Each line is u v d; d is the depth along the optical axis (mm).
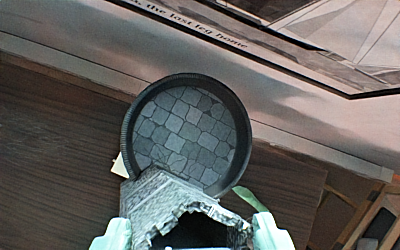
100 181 628
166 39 728
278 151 1687
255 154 711
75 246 616
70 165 614
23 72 591
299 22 443
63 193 611
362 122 911
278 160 725
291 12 424
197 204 196
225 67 798
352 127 1010
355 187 1810
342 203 1788
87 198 622
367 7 354
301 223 740
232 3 450
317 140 1477
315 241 1745
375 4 342
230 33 554
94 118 624
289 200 732
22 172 591
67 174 612
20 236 589
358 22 393
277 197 725
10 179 585
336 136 1240
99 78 1277
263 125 1458
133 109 316
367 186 1831
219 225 249
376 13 359
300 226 740
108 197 632
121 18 684
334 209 1775
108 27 773
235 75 840
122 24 720
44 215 602
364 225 1290
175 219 192
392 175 1644
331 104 832
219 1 456
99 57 1154
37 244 598
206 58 774
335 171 1775
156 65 1004
